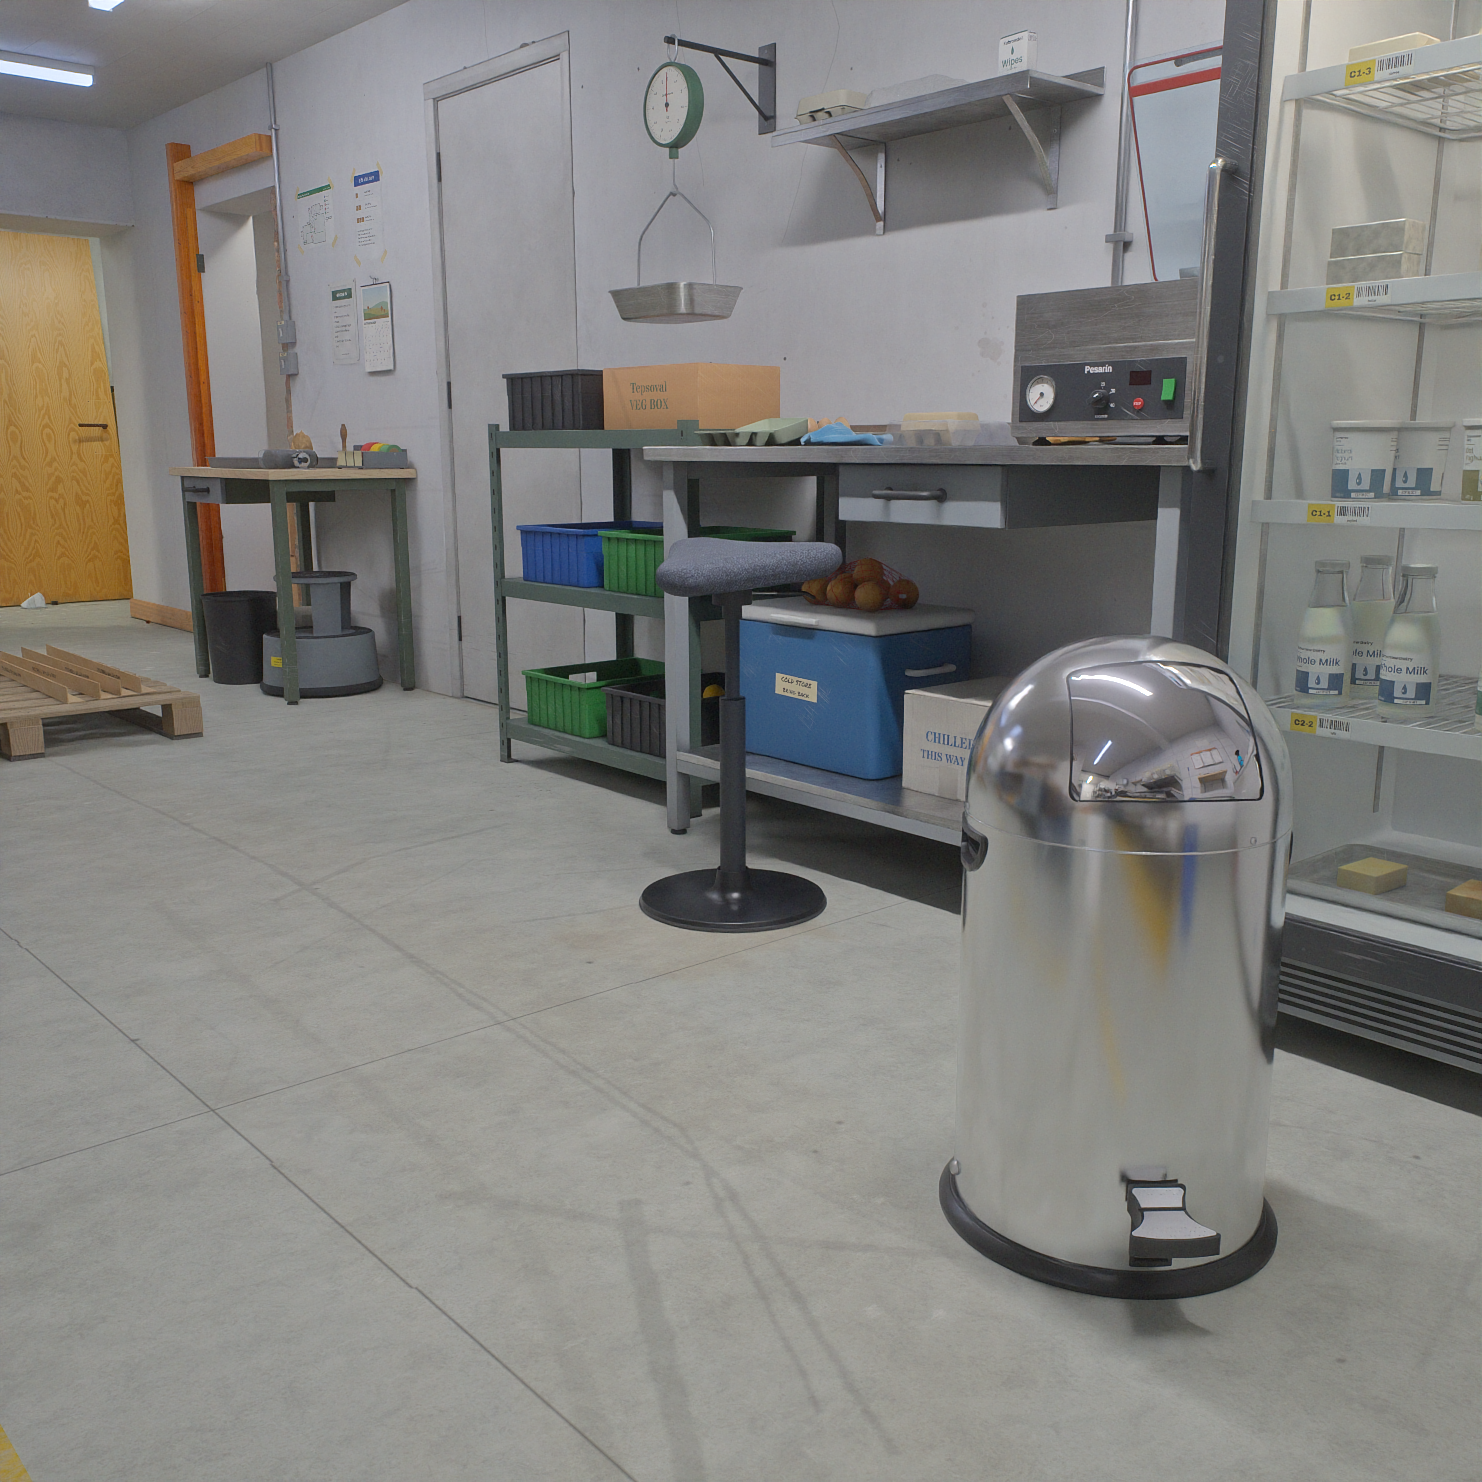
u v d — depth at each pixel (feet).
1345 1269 5.192
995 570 10.653
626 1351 4.718
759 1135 6.178
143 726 15.120
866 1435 4.322
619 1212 5.564
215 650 17.783
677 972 8.084
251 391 21.500
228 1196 5.699
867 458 8.779
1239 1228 5.149
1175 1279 5.025
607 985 7.892
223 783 12.638
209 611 17.673
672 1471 4.173
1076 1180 5.025
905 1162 5.946
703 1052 7.020
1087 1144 4.984
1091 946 4.844
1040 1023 4.992
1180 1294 5.004
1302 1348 4.742
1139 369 7.544
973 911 5.233
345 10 15.972
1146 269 9.393
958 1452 4.251
